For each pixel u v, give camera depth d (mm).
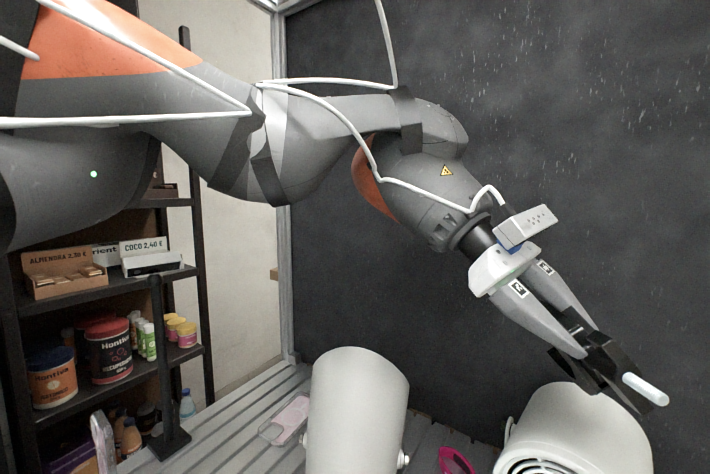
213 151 301
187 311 1523
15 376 809
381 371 456
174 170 1416
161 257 552
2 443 616
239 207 1726
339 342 806
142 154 339
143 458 574
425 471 545
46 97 251
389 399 445
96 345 982
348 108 332
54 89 250
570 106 470
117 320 1061
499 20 509
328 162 340
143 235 1329
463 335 606
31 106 251
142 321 1154
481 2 522
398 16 610
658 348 446
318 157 328
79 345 1068
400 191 372
